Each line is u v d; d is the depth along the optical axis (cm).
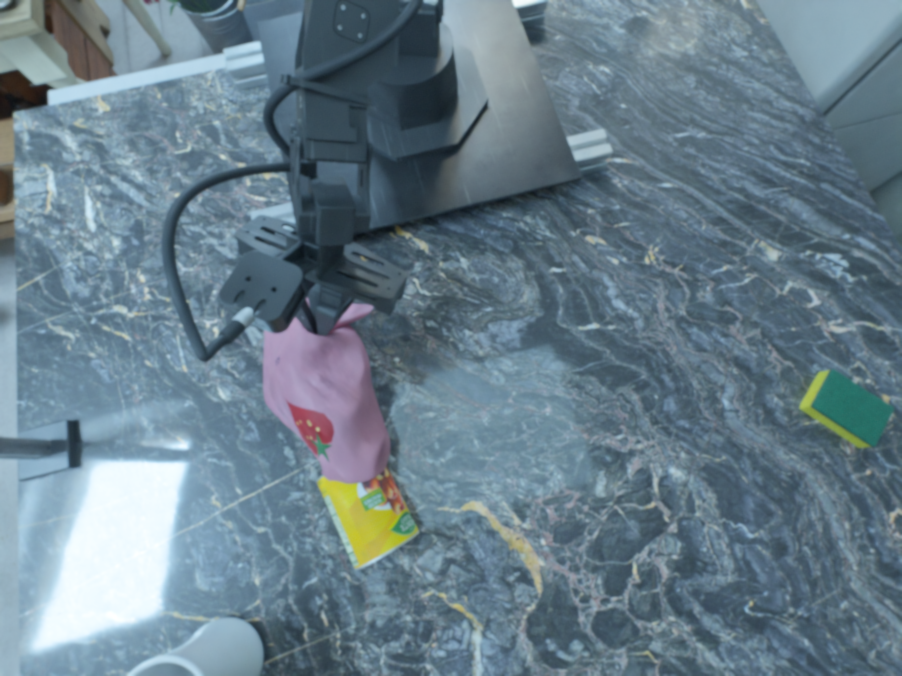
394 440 57.2
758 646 50.8
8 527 136.4
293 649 51.2
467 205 60.8
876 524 54.1
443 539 54.1
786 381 58.7
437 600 52.4
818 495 55.0
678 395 58.3
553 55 73.0
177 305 28.6
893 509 54.5
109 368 60.0
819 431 57.0
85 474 56.4
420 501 55.2
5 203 113.9
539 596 52.4
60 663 51.0
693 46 73.2
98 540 54.4
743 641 51.0
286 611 52.2
